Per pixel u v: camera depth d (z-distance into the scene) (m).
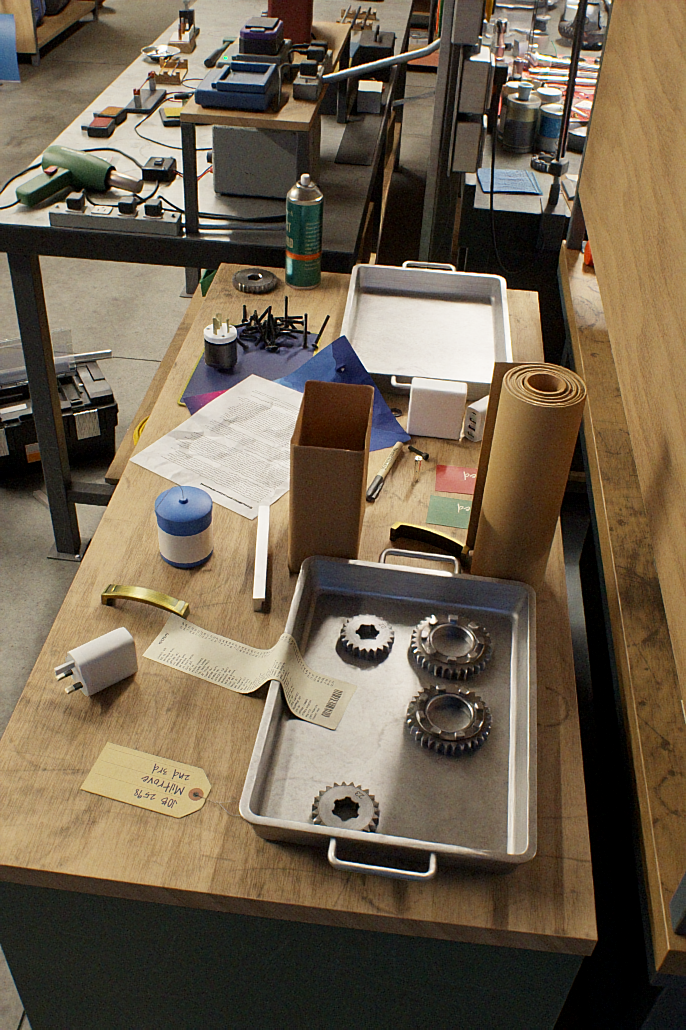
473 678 1.102
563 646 1.151
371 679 1.095
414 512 1.329
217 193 2.130
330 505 1.155
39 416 2.291
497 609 1.181
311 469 1.126
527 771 0.960
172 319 3.536
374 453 1.428
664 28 1.281
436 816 0.963
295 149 2.034
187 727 1.037
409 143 5.076
